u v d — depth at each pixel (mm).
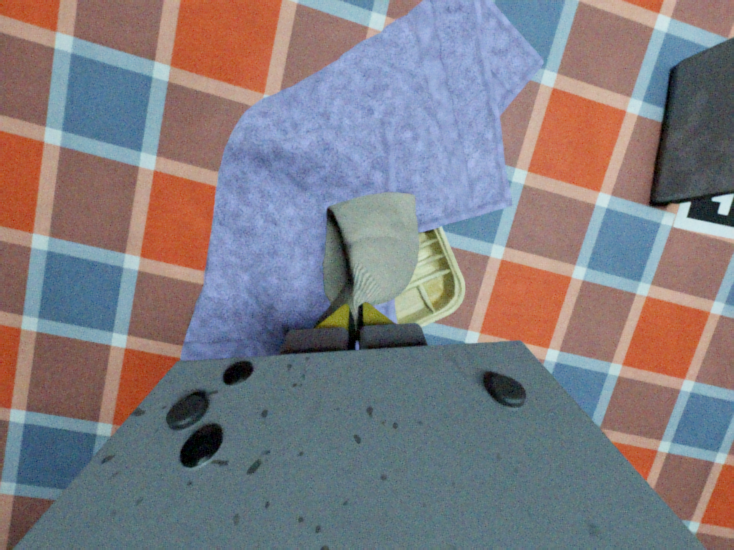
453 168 210
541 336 248
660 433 270
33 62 194
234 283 209
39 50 194
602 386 259
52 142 201
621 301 250
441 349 59
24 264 210
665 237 246
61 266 212
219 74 204
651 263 248
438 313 221
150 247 215
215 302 210
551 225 236
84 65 197
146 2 195
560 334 249
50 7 191
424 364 55
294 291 201
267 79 206
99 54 197
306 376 53
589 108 227
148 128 205
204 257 218
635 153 234
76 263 212
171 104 204
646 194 239
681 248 248
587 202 236
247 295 212
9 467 227
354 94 188
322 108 188
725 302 258
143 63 199
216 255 202
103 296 216
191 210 214
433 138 204
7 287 211
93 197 207
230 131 209
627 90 227
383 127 179
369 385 51
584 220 238
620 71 225
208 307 210
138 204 210
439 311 222
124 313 219
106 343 221
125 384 226
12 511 232
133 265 215
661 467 275
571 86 224
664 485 278
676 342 259
